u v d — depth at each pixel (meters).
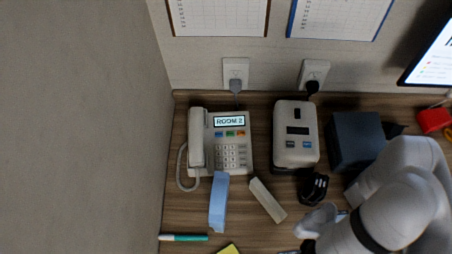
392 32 0.663
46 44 0.269
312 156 0.707
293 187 0.790
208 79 0.850
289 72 0.816
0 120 0.205
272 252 0.697
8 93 0.215
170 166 0.822
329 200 0.768
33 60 0.249
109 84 0.436
